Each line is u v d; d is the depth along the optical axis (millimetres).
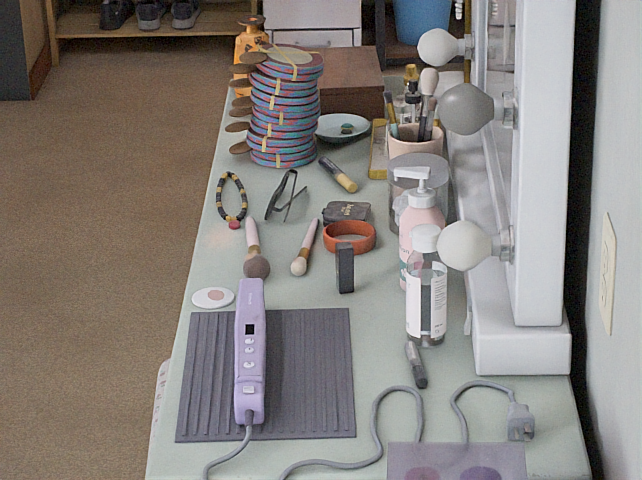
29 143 4596
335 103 2595
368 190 2364
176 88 4974
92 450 3140
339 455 1731
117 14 5168
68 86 5017
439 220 2026
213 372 1892
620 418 1625
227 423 1787
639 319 1500
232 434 1769
